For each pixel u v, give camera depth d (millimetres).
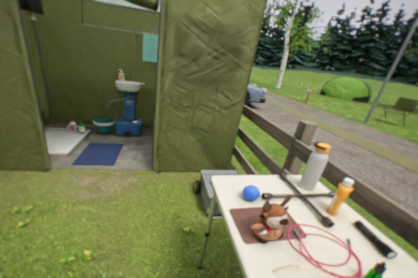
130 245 1319
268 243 647
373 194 887
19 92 1623
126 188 1864
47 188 1725
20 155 1844
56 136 2671
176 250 1328
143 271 1171
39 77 2713
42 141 1817
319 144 906
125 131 2977
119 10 2662
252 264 570
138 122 3073
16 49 1496
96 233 1370
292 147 1456
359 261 618
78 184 1827
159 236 1415
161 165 2154
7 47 1486
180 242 1391
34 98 1655
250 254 600
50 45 2684
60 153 2223
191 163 2212
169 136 2029
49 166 1930
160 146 2056
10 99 1645
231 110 2032
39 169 1924
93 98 3069
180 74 1784
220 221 1626
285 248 636
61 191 1712
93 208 1579
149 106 3278
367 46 48906
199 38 1693
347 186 773
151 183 1987
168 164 2165
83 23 2646
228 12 1650
